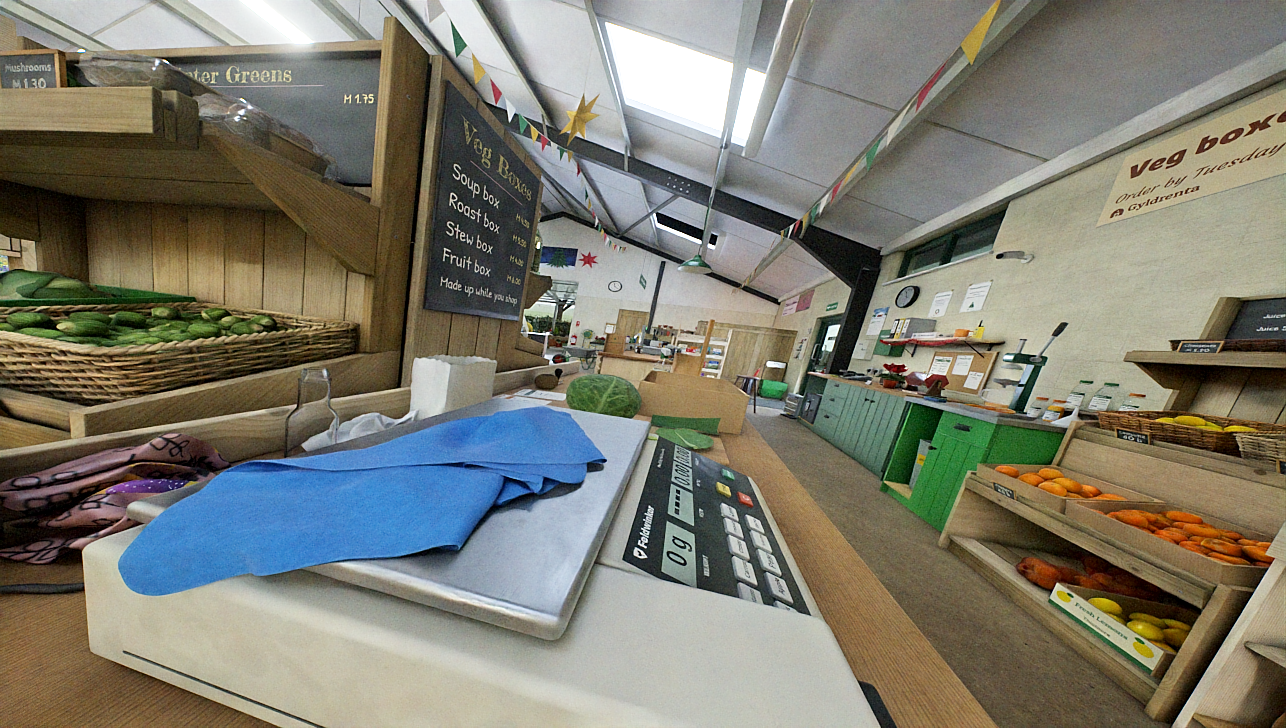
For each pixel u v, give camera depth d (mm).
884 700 208
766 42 2313
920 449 2175
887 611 284
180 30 3733
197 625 150
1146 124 1744
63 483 262
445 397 546
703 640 148
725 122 3254
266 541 153
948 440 1847
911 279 3510
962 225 3053
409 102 566
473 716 127
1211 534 975
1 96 370
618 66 3207
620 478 267
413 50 552
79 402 424
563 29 2992
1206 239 1486
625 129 3950
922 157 2681
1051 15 1591
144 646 160
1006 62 1843
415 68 562
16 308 493
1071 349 1902
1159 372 1411
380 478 201
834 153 3046
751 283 8751
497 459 242
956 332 2517
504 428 300
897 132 2446
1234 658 818
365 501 185
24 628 190
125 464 298
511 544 172
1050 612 1196
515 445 274
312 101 616
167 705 163
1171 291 1556
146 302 625
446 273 697
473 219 736
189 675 156
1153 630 1019
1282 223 1297
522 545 172
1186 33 1467
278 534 156
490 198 774
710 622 158
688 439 660
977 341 2373
